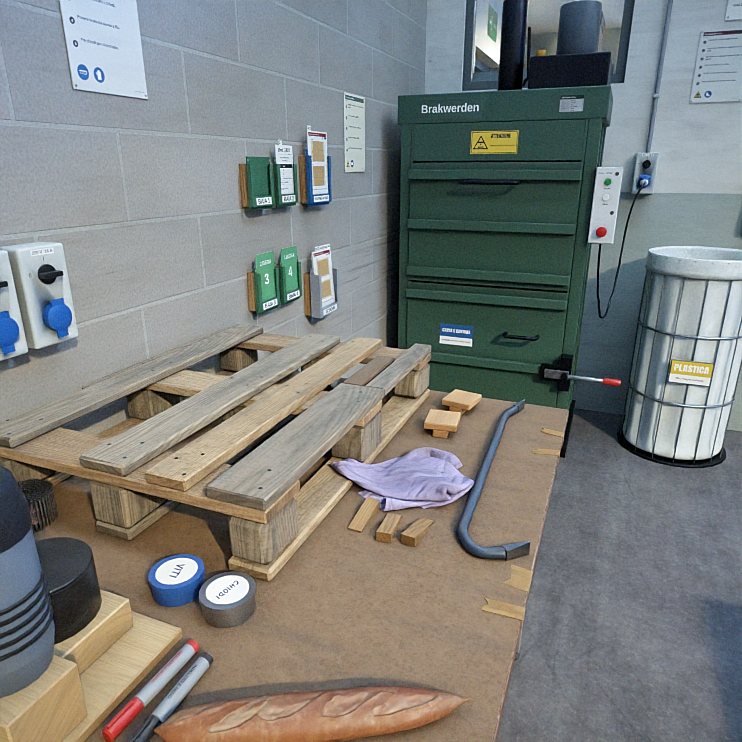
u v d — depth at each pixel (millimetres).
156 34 1356
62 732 596
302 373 1290
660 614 1818
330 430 1010
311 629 762
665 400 2682
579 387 3324
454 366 2848
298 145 2005
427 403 1489
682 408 2640
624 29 2740
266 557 840
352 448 1143
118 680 669
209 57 1533
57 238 1183
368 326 2819
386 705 620
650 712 1491
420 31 2966
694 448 2692
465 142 2515
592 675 1600
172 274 1507
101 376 1333
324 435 991
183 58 1446
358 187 2507
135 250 1380
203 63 1515
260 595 823
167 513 1018
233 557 872
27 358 1154
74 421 1279
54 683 580
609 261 3057
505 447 1255
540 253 2530
